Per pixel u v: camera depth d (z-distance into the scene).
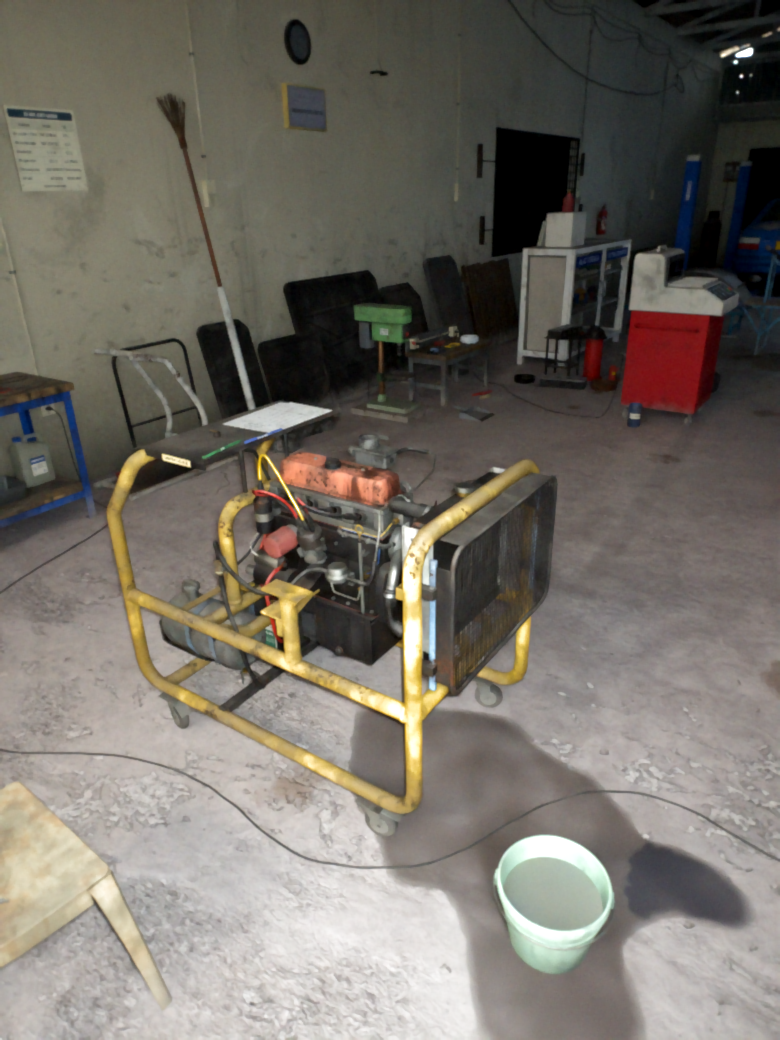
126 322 4.692
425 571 1.752
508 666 2.768
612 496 4.289
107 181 4.367
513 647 2.884
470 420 5.797
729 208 16.514
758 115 15.059
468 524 1.700
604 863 1.947
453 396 6.500
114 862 1.984
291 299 5.814
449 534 1.652
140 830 2.083
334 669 2.775
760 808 2.109
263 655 2.026
